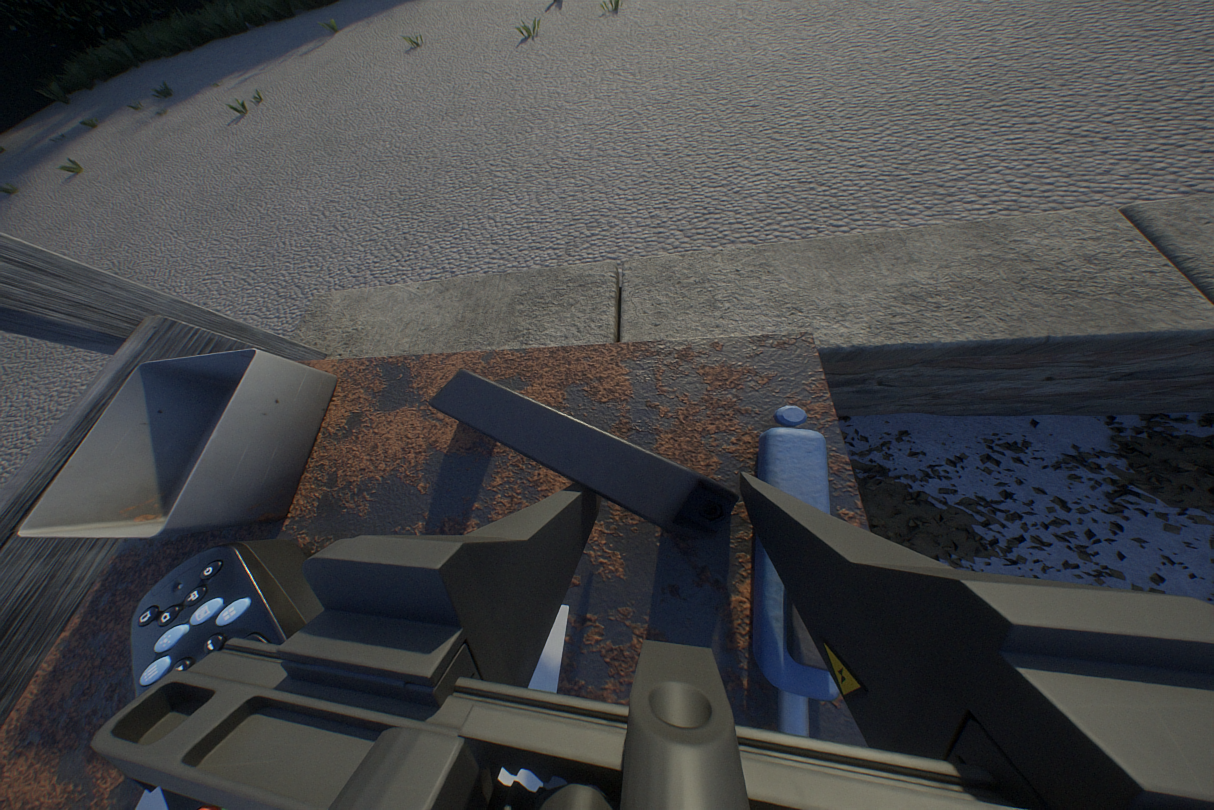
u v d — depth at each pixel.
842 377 0.501
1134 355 0.389
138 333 0.317
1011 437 0.687
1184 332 0.297
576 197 1.377
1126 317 0.310
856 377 0.506
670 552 0.124
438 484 0.156
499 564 0.059
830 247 0.414
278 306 1.449
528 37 2.350
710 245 1.107
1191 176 0.878
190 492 0.130
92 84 5.255
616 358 0.168
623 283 0.458
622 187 1.346
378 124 2.170
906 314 0.354
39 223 2.642
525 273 0.505
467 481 0.154
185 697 0.052
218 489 0.139
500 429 0.110
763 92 1.454
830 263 0.403
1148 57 1.099
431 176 1.707
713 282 0.425
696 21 1.919
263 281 1.568
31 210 2.848
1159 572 0.559
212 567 0.127
